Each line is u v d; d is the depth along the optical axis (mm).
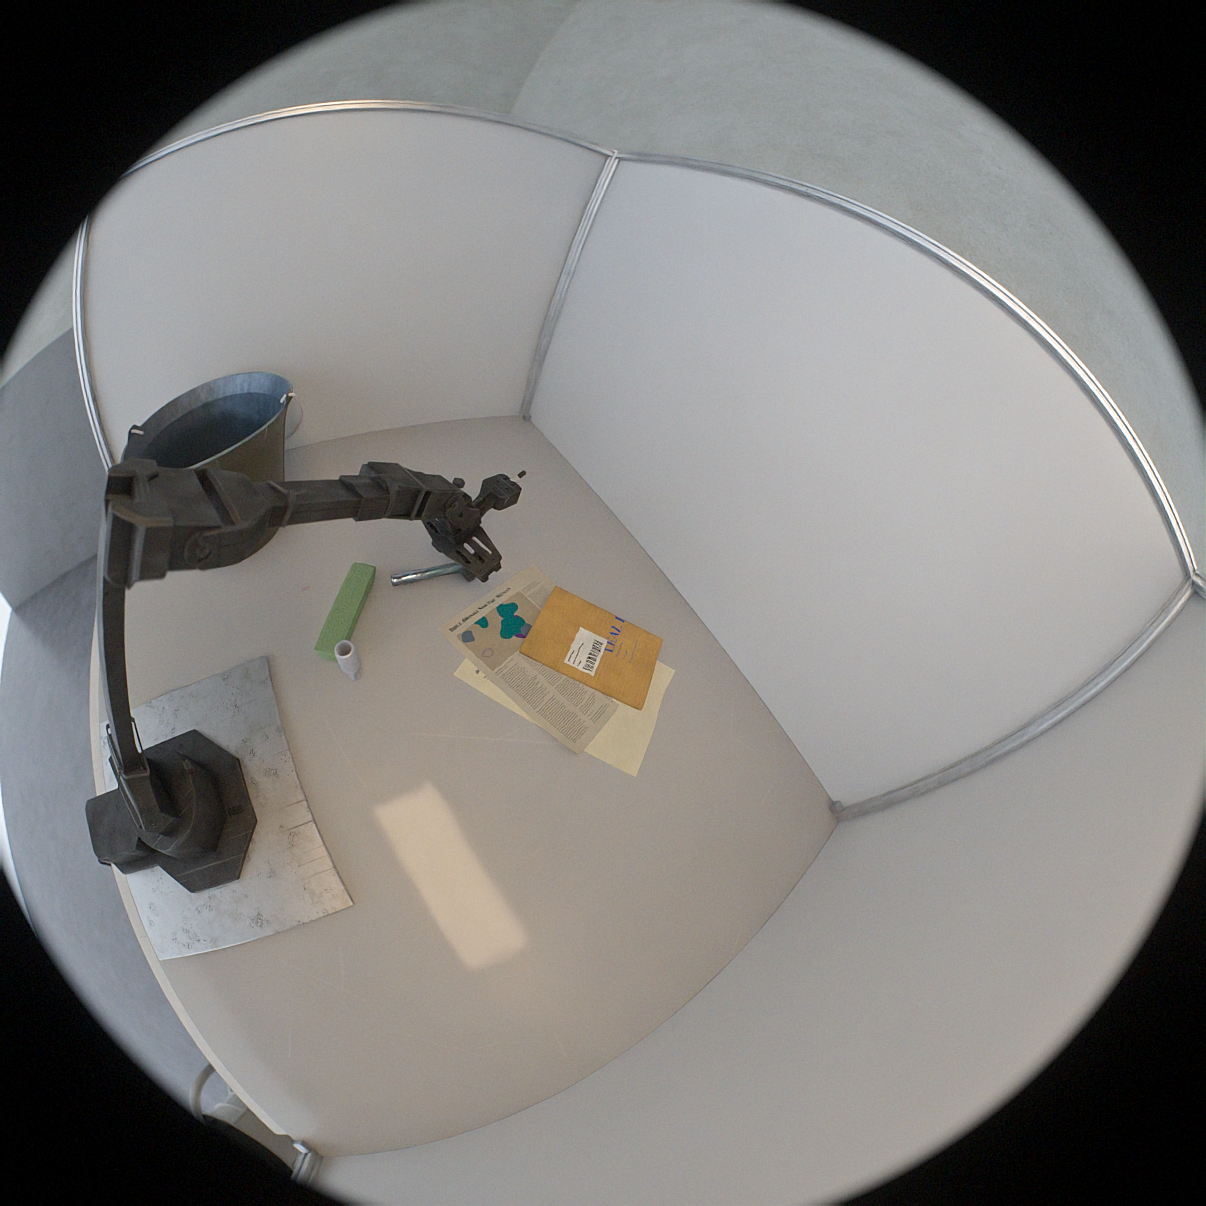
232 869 258
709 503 663
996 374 232
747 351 497
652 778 542
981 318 211
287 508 237
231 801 304
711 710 646
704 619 757
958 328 244
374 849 367
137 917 134
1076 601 221
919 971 162
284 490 235
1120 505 133
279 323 439
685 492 696
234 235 228
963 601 366
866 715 527
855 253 294
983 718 360
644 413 704
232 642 425
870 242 268
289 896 281
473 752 483
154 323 231
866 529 459
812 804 594
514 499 548
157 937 136
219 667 397
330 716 437
